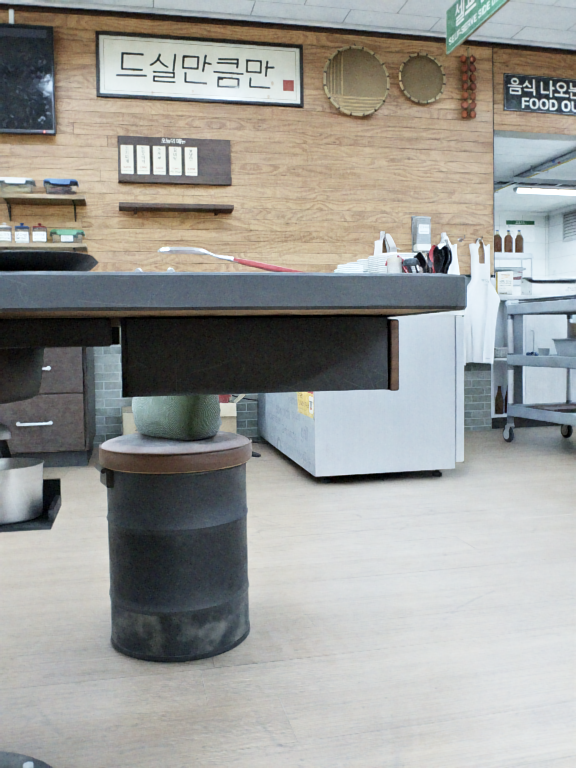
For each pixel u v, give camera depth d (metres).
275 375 0.812
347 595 1.835
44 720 1.237
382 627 1.626
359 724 1.214
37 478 0.777
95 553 2.227
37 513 0.779
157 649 1.464
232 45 4.476
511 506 2.762
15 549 2.277
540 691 1.314
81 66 4.296
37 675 1.407
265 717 1.242
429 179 4.816
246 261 0.905
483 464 3.680
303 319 0.815
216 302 0.592
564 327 5.136
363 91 4.680
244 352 0.803
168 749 1.146
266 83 4.534
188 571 1.459
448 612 1.707
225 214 4.530
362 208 4.723
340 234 4.699
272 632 1.608
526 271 11.190
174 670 1.426
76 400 3.725
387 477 3.381
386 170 4.747
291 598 1.820
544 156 7.660
